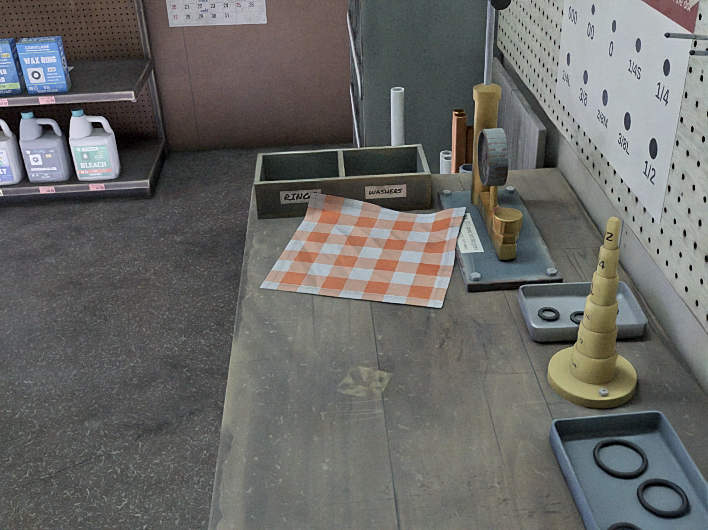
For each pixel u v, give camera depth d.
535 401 0.820
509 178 1.273
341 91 3.667
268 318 0.966
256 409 0.826
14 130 3.618
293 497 0.723
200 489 1.958
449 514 0.699
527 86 1.400
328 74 3.624
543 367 0.867
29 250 3.015
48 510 1.919
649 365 0.863
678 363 0.864
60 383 2.330
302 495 0.724
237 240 3.021
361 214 1.177
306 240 1.124
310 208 1.179
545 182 1.256
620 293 0.971
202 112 3.683
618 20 0.954
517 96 1.421
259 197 1.167
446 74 1.670
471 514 0.698
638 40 0.898
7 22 3.376
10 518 1.902
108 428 2.158
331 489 0.729
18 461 2.064
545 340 0.901
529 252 1.052
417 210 1.191
